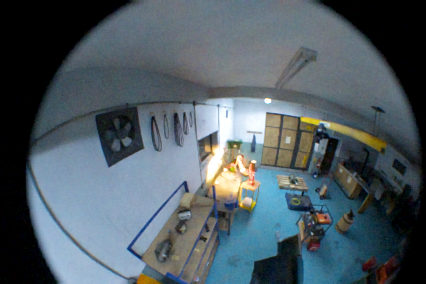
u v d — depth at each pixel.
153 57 0.437
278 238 2.238
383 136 0.897
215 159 2.886
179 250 0.935
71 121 0.194
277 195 3.677
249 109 4.194
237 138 4.959
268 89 1.596
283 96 1.585
